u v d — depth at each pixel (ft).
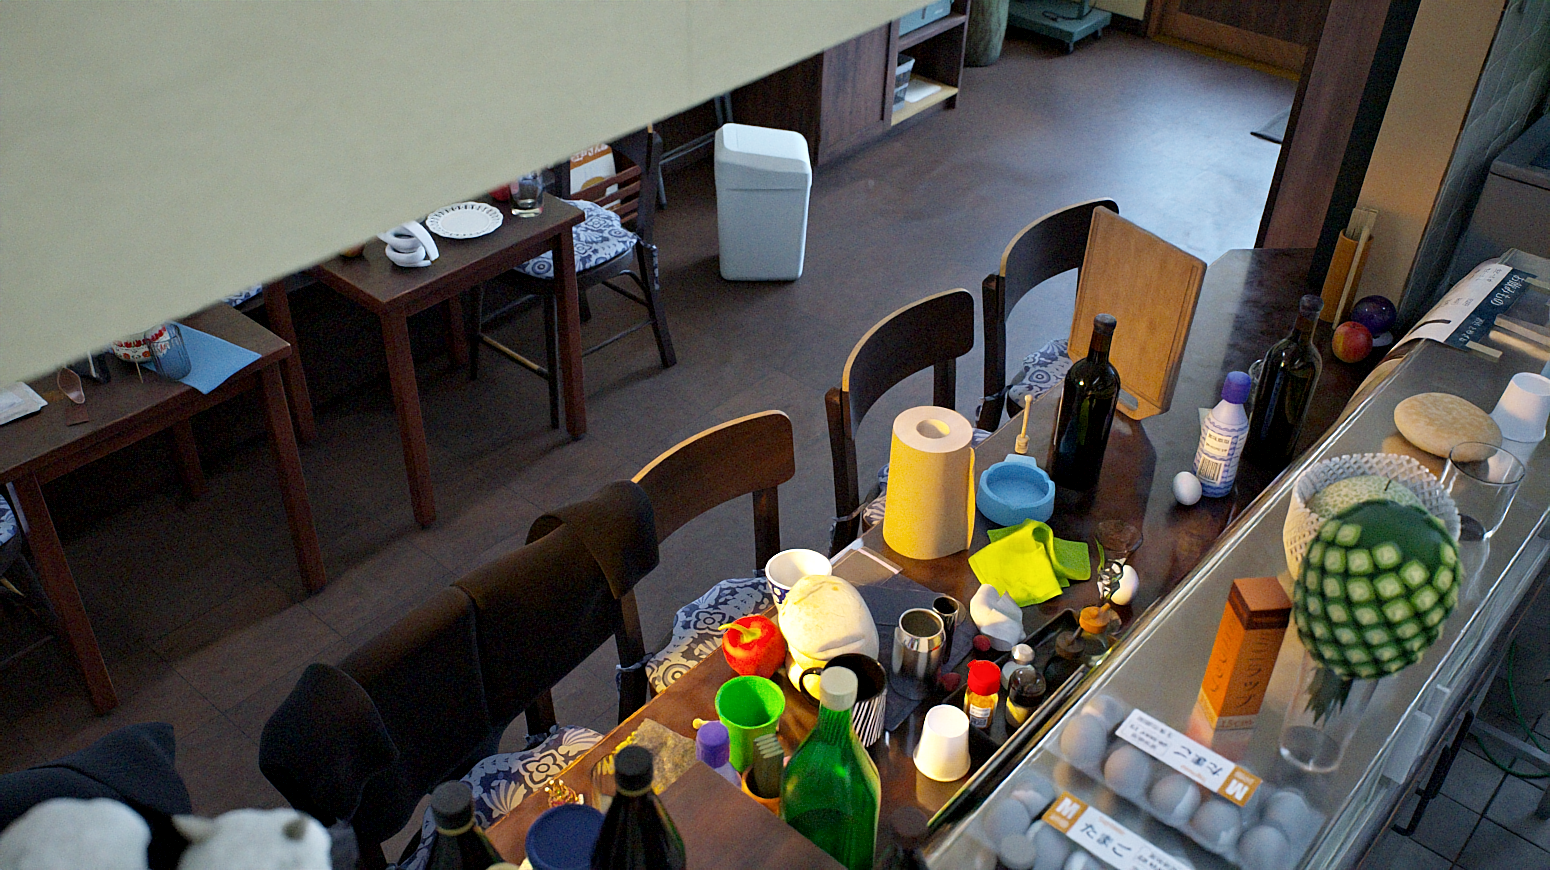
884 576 6.622
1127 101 18.987
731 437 7.619
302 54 2.098
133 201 1.994
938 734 5.582
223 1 1.973
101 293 2.015
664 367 13.591
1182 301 7.151
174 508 11.735
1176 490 7.081
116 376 9.264
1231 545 5.505
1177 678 4.924
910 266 15.292
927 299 8.696
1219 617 5.177
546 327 12.227
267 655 10.416
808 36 3.001
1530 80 8.551
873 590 6.533
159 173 2.006
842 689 4.332
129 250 2.020
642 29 2.612
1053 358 9.917
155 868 5.117
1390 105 8.011
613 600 7.254
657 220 16.005
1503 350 6.686
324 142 2.189
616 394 13.204
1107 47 20.538
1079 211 9.773
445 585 11.049
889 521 6.763
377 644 6.121
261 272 2.200
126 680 10.198
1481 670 6.270
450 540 11.479
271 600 10.881
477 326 12.997
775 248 14.646
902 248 15.613
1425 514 4.142
